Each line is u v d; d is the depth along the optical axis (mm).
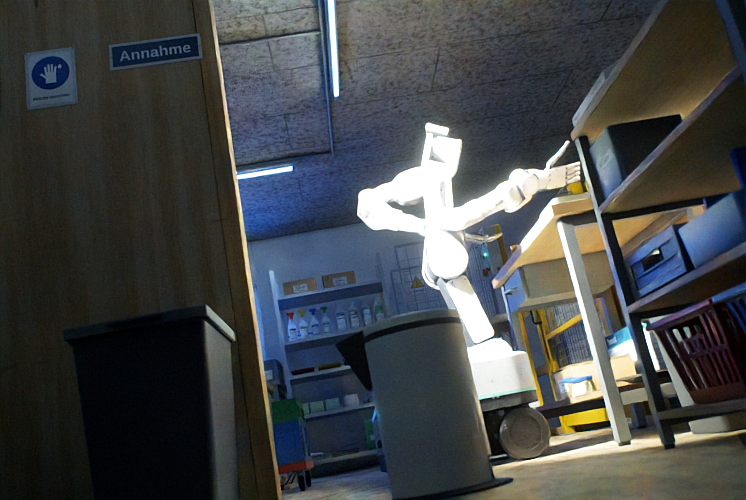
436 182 2729
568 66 4734
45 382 2142
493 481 1625
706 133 1438
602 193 1898
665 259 1609
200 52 2467
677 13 1409
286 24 3692
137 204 2308
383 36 3970
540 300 3153
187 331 1760
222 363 1953
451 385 1654
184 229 2289
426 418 1622
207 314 1765
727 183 1833
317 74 4226
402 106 4835
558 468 1799
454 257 2771
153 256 2261
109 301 2217
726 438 1699
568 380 2592
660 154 1510
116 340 1749
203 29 2495
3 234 2267
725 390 1534
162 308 2215
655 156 1528
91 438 1694
